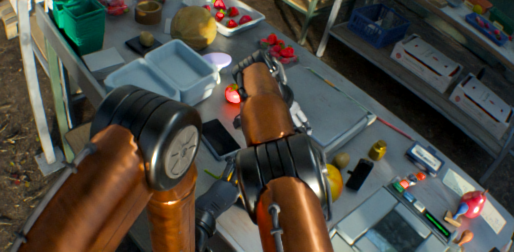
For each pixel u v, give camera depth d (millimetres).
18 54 2345
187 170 426
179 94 954
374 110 1199
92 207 311
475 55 3789
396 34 2751
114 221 331
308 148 425
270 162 425
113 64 1052
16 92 2092
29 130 1920
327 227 410
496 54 1886
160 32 1274
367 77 2930
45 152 1727
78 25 1019
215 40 1299
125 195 338
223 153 932
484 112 2263
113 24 1261
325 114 1005
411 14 4118
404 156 1075
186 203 496
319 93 1065
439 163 1055
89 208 309
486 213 975
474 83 2461
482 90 2423
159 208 475
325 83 1104
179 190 456
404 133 1137
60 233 289
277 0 3575
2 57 2290
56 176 1764
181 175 415
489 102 2332
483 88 2448
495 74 3613
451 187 1022
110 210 323
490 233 924
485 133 2261
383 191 750
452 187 1023
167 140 359
